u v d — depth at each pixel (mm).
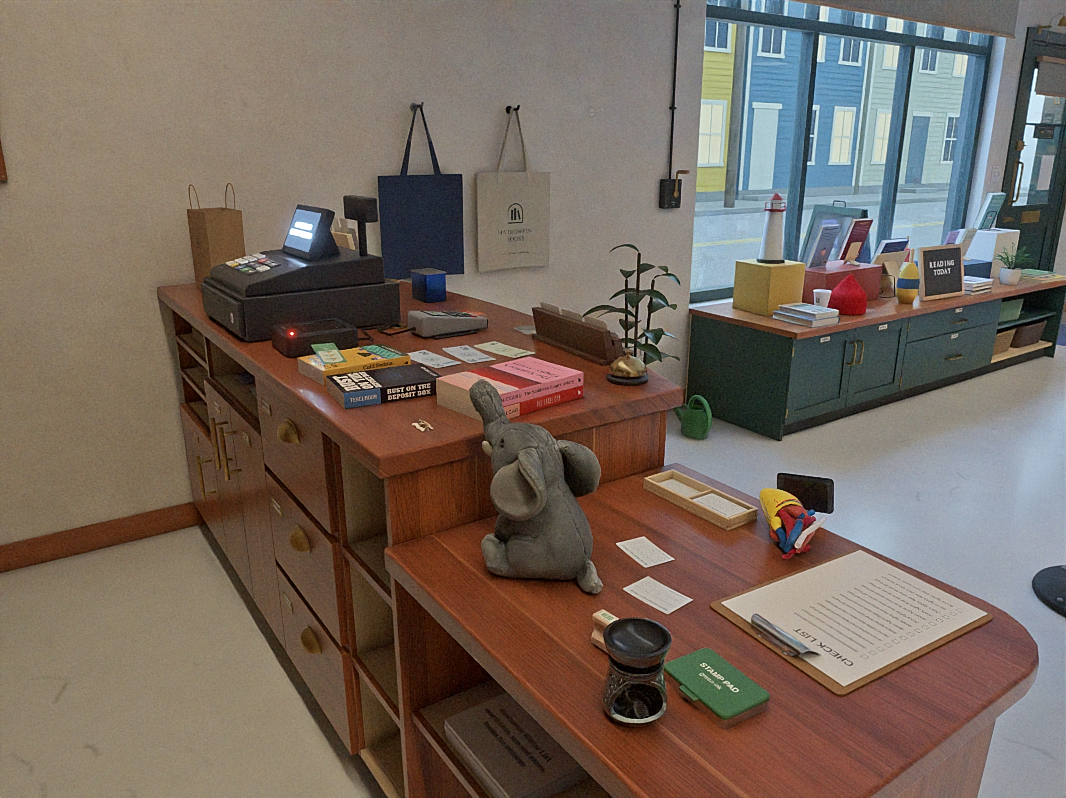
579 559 1137
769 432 3878
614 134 3624
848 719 879
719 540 1284
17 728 1927
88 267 2565
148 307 2700
